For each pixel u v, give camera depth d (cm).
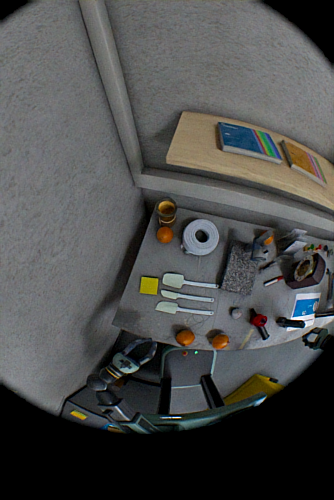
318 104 11.1
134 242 90.9
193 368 59.3
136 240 94.1
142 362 26.2
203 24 12.6
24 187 21.0
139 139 53.3
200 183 56.5
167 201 65.6
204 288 53.4
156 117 42.8
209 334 40.8
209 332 41.4
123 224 69.3
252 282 46.1
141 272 62.0
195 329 43.7
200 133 30.0
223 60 19.9
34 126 19.4
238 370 52.1
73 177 33.6
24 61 9.9
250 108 27.7
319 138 18.4
